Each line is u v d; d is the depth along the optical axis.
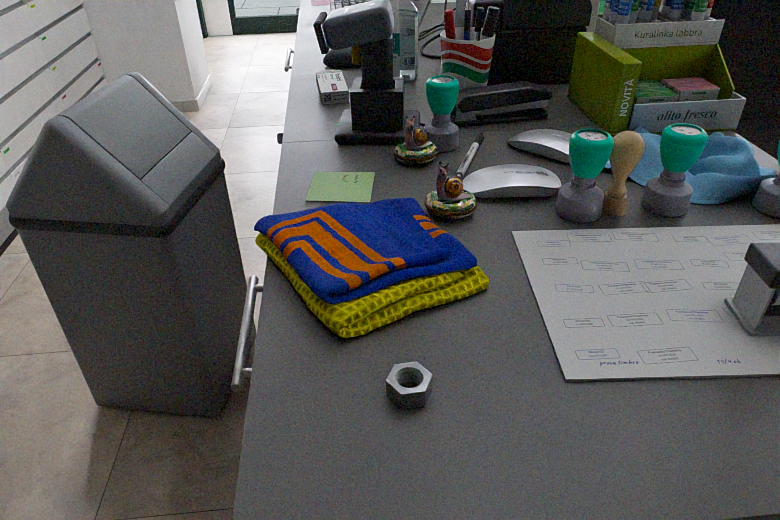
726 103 0.797
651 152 0.696
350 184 0.704
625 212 0.636
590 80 0.856
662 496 0.358
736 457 0.380
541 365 0.451
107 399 1.589
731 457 0.380
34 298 2.039
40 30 2.691
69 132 1.137
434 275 0.514
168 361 1.464
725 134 0.810
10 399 1.655
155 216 1.211
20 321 1.938
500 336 0.479
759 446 0.386
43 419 1.593
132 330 1.417
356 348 0.471
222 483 1.419
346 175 0.724
